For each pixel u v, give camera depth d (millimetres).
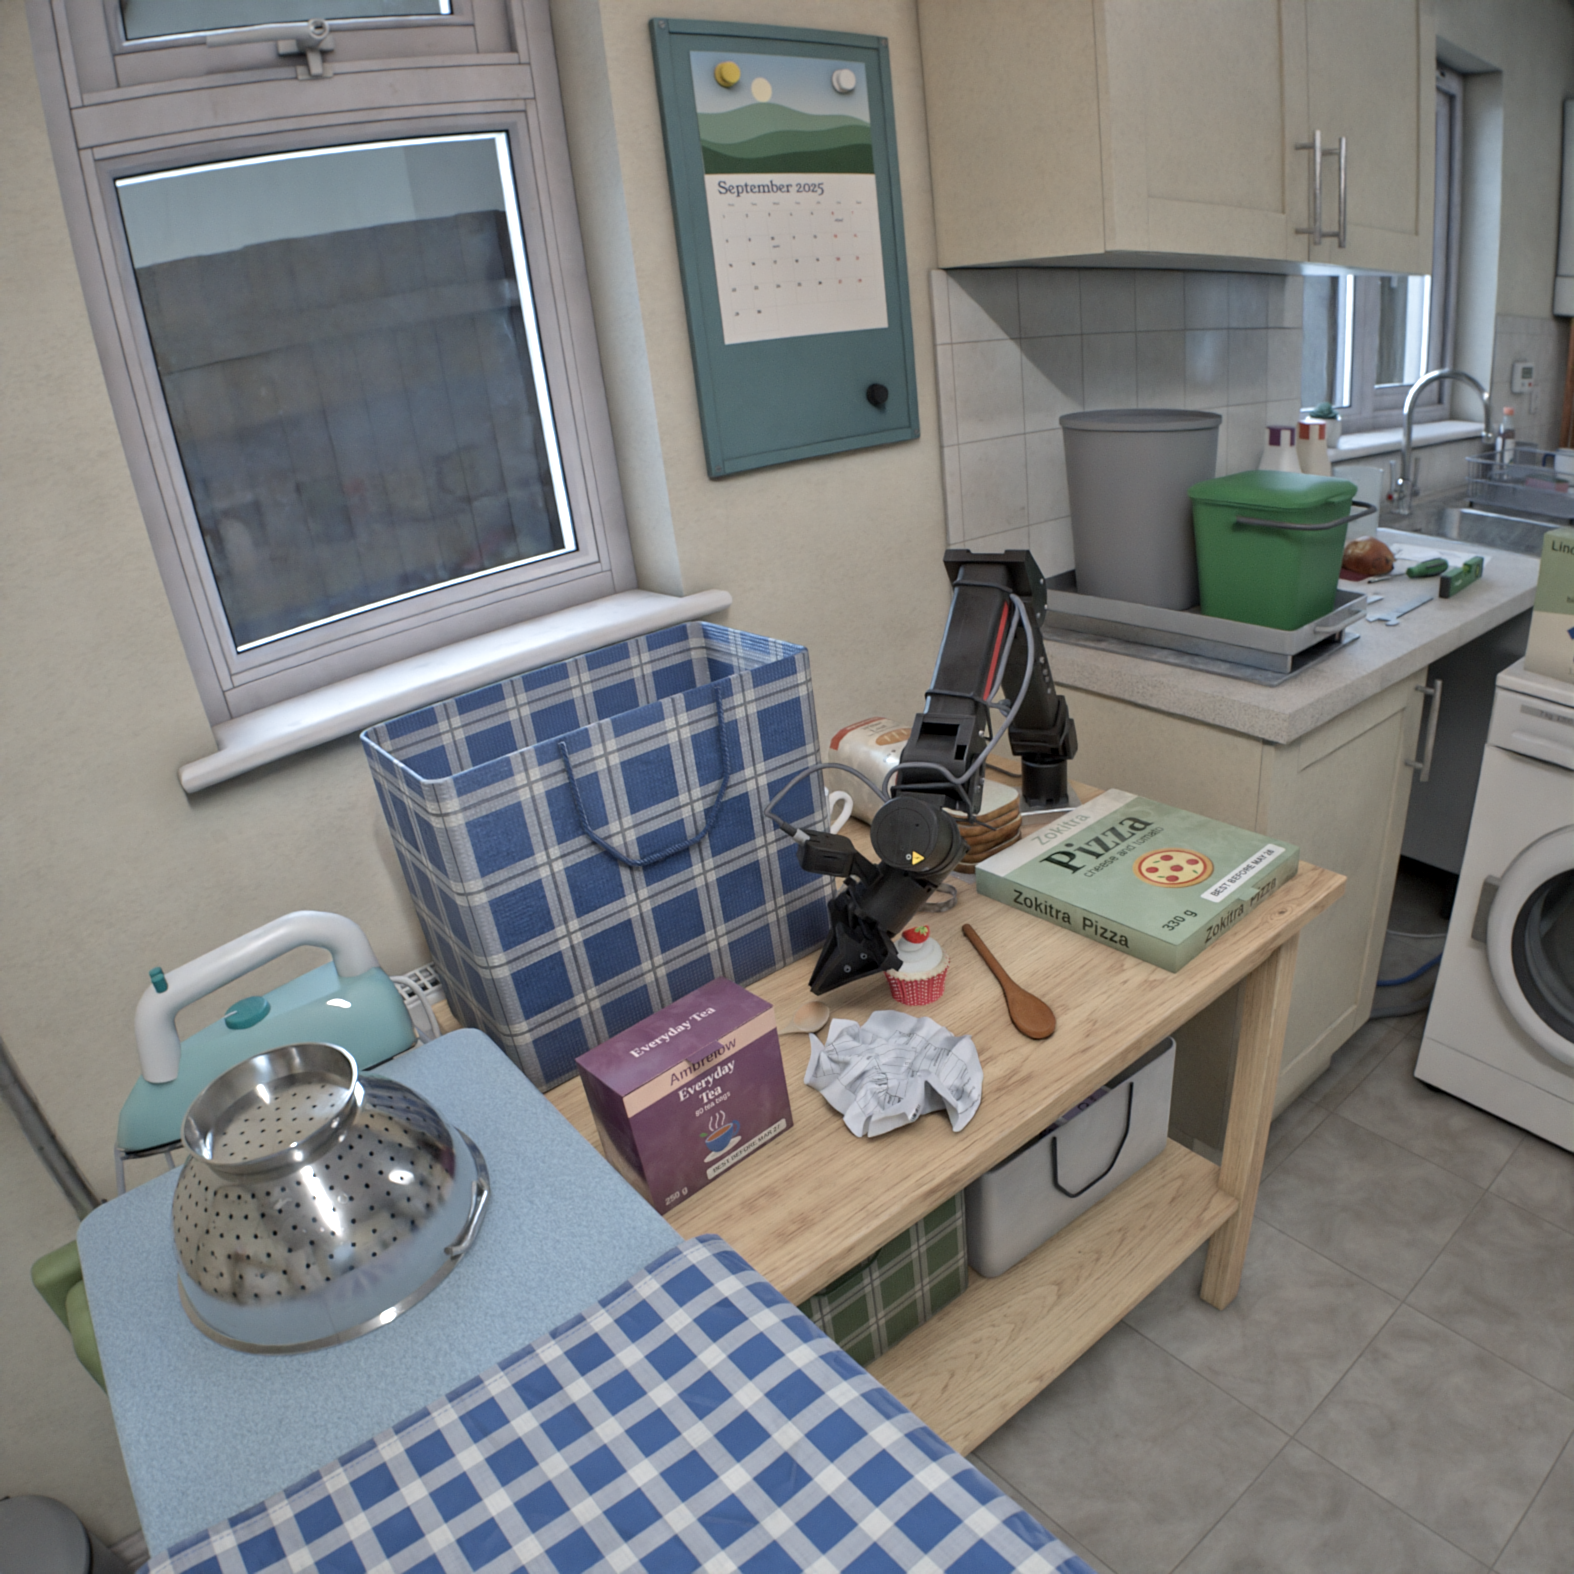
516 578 1305
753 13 1063
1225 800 1416
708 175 1113
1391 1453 1358
